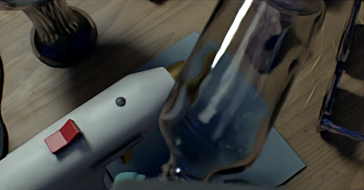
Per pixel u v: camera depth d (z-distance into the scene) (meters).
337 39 0.528
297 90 0.512
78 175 0.356
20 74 0.540
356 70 0.515
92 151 0.352
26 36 0.555
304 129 0.497
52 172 0.346
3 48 0.552
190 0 0.556
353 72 0.514
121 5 0.560
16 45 0.552
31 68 0.541
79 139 0.349
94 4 0.563
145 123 0.360
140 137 0.366
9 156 0.355
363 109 0.500
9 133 0.517
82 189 0.398
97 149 0.353
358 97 0.505
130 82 0.363
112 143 0.356
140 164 0.494
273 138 0.493
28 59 0.545
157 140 0.501
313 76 0.516
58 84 0.533
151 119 0.361
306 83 0.514
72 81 0.533
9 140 0.515
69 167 0.349
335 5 0.542
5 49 0.552
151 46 0.540
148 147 0.499
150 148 0.498
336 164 0.483
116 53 0.540
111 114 0.354
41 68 0.541
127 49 0.541
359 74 0.513
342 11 0.539
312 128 0.497
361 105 0.502
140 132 0.363
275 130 0.496
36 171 0.345
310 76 0.516
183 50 0.533
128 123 0.356
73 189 0.387
